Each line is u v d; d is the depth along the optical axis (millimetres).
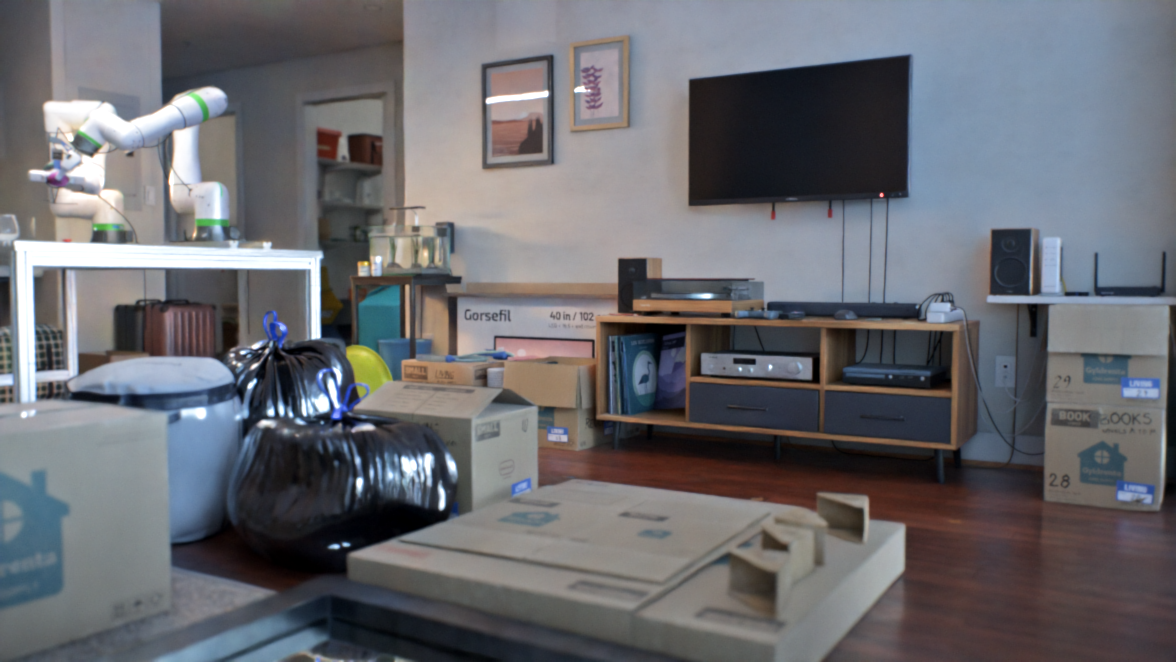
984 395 3631
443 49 4851
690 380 3726
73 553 1810
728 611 1696
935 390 3286
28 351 3027
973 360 3310
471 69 4768
